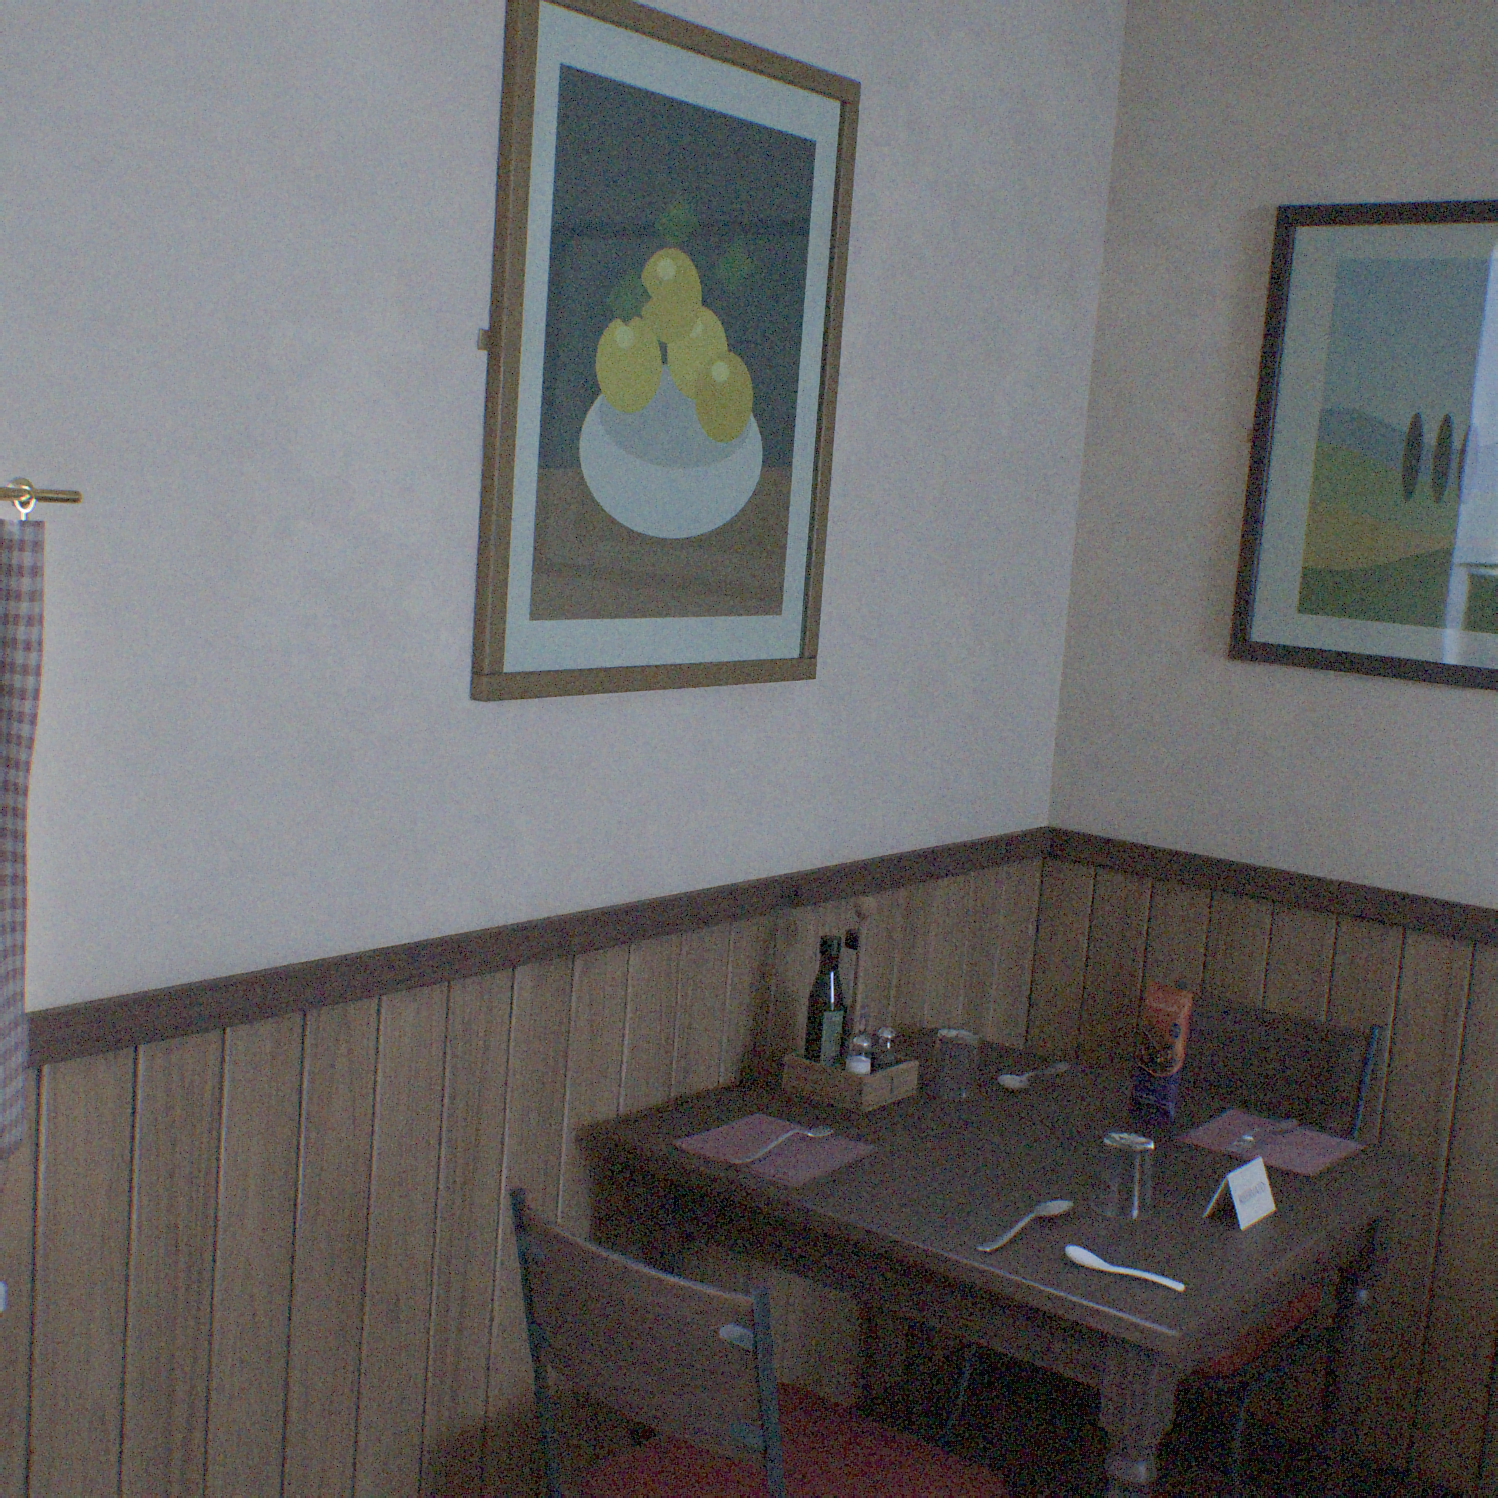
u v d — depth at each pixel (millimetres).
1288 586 3134
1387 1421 3126
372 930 2204
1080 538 3367
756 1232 2412
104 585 1867
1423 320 2980
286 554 2034
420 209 2112
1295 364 3106
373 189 2058
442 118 2119
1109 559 3336
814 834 2873
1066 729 3405
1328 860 3132
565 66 2236
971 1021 3324
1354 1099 3038
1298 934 3171
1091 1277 2145
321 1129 2186
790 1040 2899
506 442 2230
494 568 2243
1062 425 3285
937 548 3029
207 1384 2108
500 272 2198
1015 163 3053
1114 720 3348
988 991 3356
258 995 2061
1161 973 3322
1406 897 3039
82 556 1844
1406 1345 3100
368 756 2163
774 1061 2873
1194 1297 2111
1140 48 3249
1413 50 2979
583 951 2467
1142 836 3328
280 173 1961
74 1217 1941
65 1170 1925
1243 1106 3148
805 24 2591
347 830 2154
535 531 2304
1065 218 3197
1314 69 3073
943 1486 2249
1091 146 3231
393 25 2048
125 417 1860
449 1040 2328
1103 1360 2128
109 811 1907
